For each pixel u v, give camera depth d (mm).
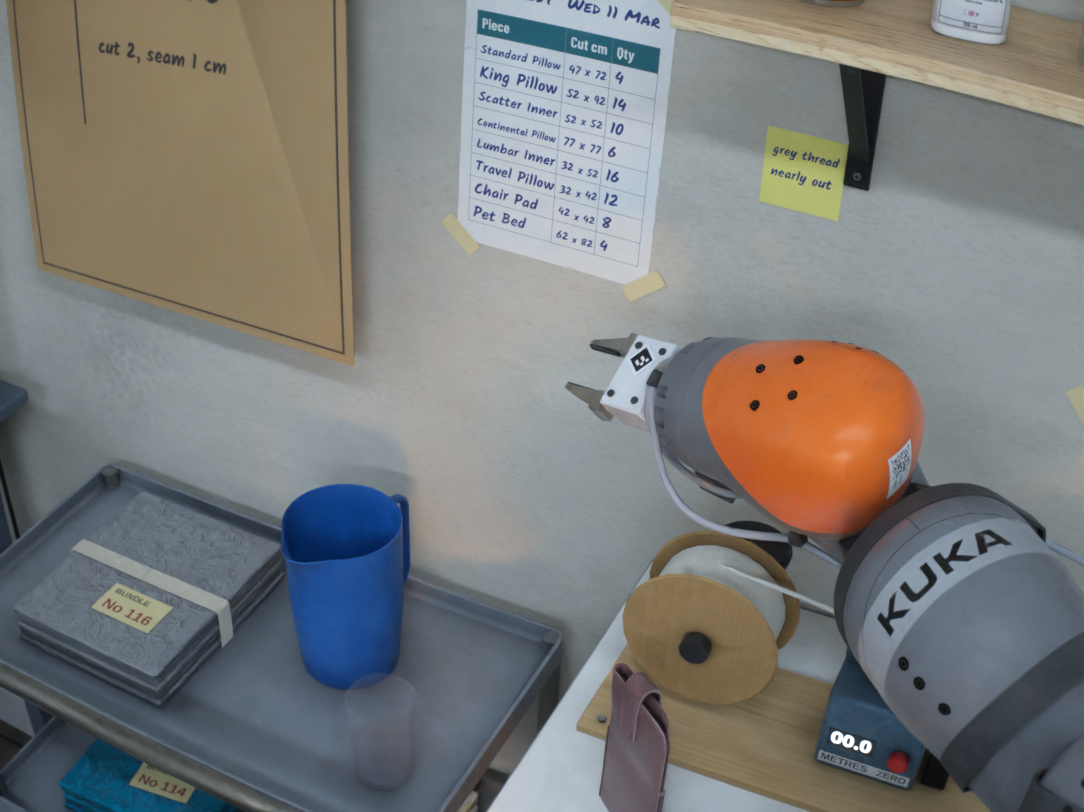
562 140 1322
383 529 1533
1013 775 738
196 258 1517
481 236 1420
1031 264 1176
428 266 1471
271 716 1492
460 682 1552
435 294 1486
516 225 1395
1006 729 725
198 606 1553
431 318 1505
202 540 1649
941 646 746
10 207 1721
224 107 1392
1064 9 1048
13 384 1905
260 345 1640
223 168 1434
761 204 1266
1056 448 1253
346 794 1407
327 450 1679
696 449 983
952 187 1174
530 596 1653
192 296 1549
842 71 1060
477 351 1500
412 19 1325
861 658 815
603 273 1379
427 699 1528
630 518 1525
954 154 1158
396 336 1539
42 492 2005
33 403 1905
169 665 1480
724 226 1295
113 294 1712
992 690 732
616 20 1233
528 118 1326
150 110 1438
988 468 1297
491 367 1503
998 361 1237
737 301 1330
